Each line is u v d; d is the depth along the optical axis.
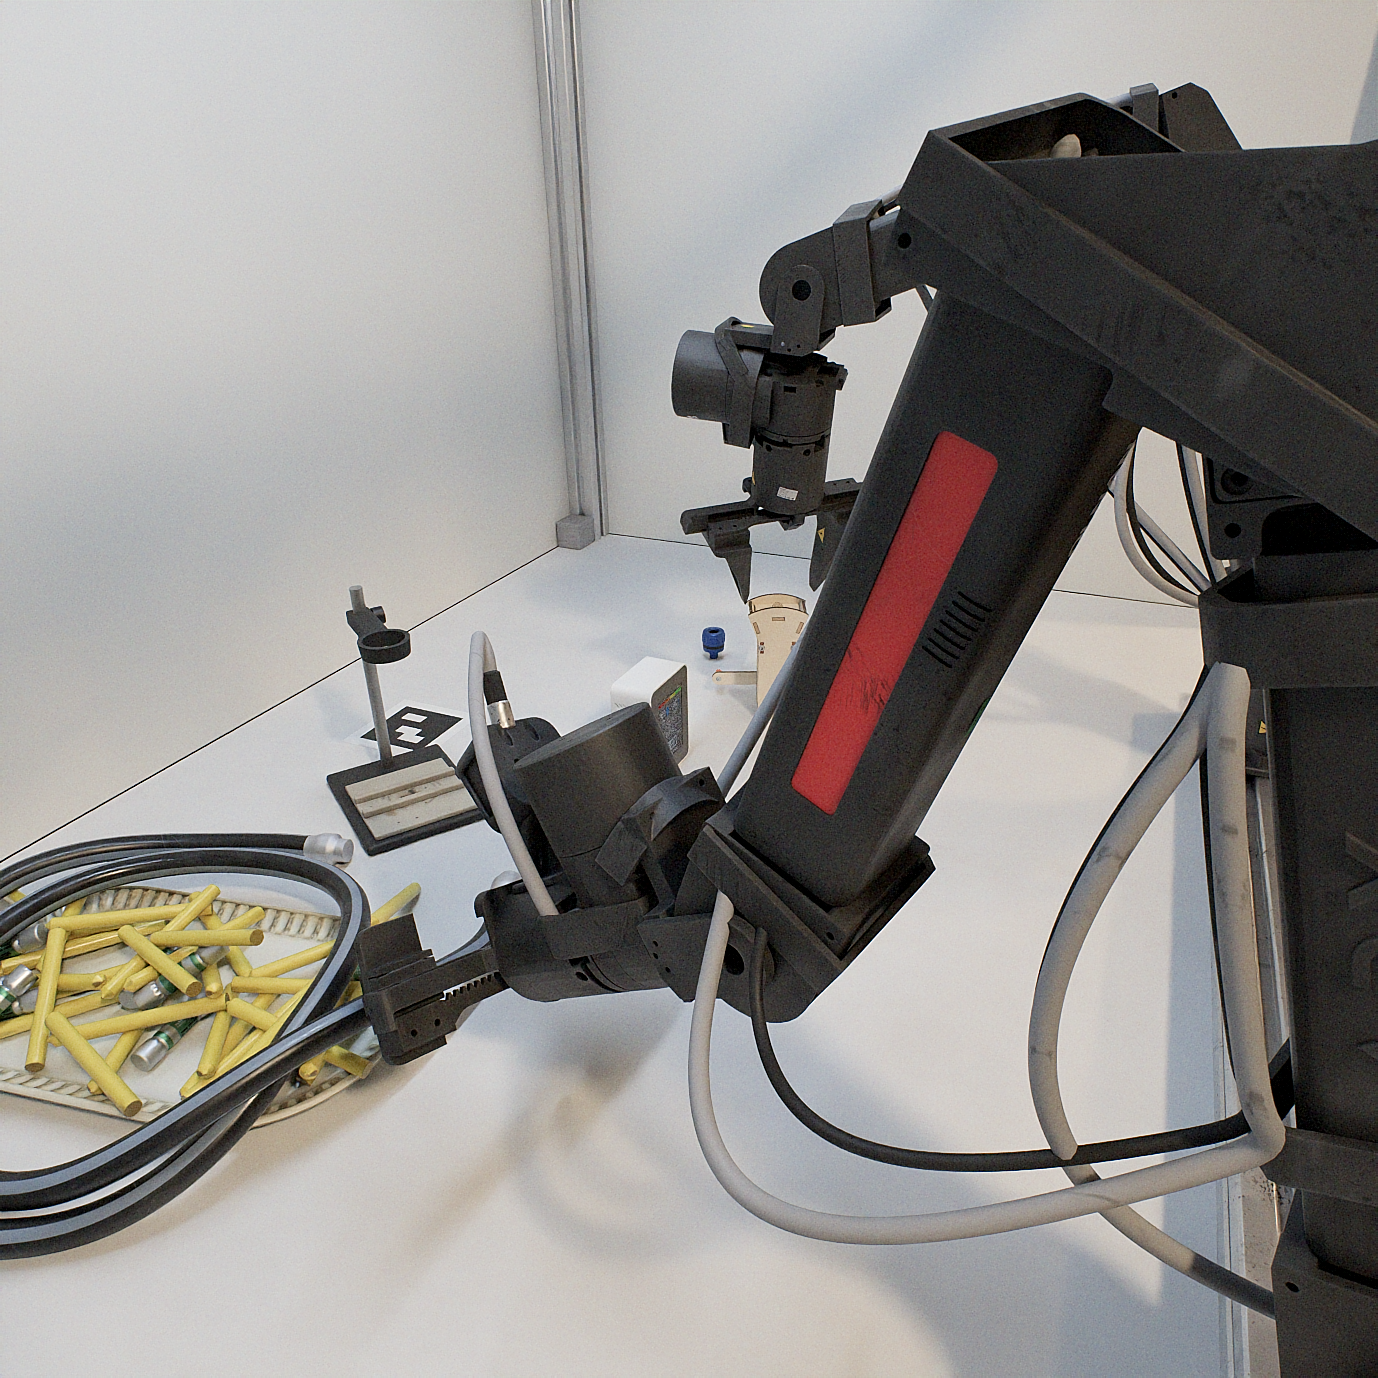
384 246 0.961
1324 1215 0.242
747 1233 0.451
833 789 0.295
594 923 0.389
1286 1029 0.501
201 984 0.536
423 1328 0.415
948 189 0.193
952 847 0.713
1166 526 1.086
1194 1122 0.500
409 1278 0.435
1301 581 0.195
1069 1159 0.259
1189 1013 0.565
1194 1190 0.466
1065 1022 0.561
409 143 0.967
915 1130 0.498
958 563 0.241
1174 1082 0.522
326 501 0.949
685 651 1.029
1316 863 0.213
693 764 0.824
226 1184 0.478
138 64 0.711
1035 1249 0.441
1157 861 0.693
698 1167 0.482
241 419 0.844
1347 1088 0.227
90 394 0.720
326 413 0.930
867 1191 0.468
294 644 0.943
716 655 1.008
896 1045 0.548
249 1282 0.434
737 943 0.332
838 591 0.267
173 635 0.819
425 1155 0.491
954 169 0.191
